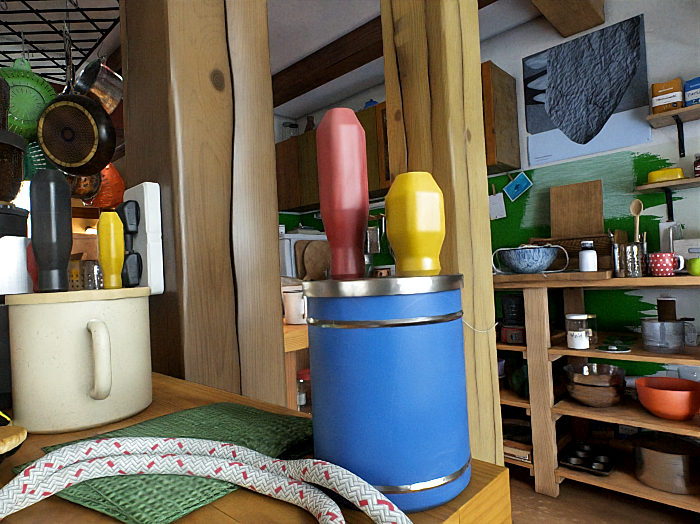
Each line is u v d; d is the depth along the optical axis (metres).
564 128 2.426
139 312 0.410
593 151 2.330
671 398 1.659
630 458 1.988
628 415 1.773
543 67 2.497
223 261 0.612
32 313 0.362
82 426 0.366
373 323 0.214
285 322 1.110
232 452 0.267
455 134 1.094
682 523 1.683
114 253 0.425
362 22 2.478
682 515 1.735
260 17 0.681
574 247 2.172
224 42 0.633
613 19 2.258
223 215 0.616
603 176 2.305
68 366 0.363
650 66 2.155
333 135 0.264
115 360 0.384
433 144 1.114
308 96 3.464
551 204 2.389
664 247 1.939
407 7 1.159
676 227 1.847
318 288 0.228
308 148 3.367
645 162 2.178
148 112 0.616
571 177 2.411
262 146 0.670
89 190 1.948
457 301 0.236
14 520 0.230
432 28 1.109
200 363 0.580
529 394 2.092
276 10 2.324
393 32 1.192
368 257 3.232
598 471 1.815
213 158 0.609
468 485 0.242
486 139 2.385
